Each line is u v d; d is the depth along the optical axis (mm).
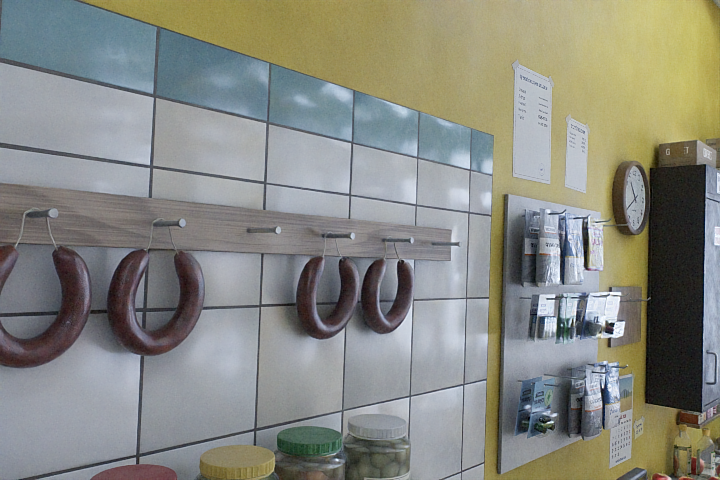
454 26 1413
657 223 2331
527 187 1665
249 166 992
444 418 1385
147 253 815
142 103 859
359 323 1181
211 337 941
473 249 1469
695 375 2218
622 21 2158
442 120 1376
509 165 1595
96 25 812
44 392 766
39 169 761
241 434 984
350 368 1164
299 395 1071
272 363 1028
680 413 2605
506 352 1563
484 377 1506
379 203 1223
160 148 879
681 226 2273
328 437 941
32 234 741
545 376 1718
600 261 1785
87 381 805
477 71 1484
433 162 1354
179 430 902
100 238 801
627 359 2200
